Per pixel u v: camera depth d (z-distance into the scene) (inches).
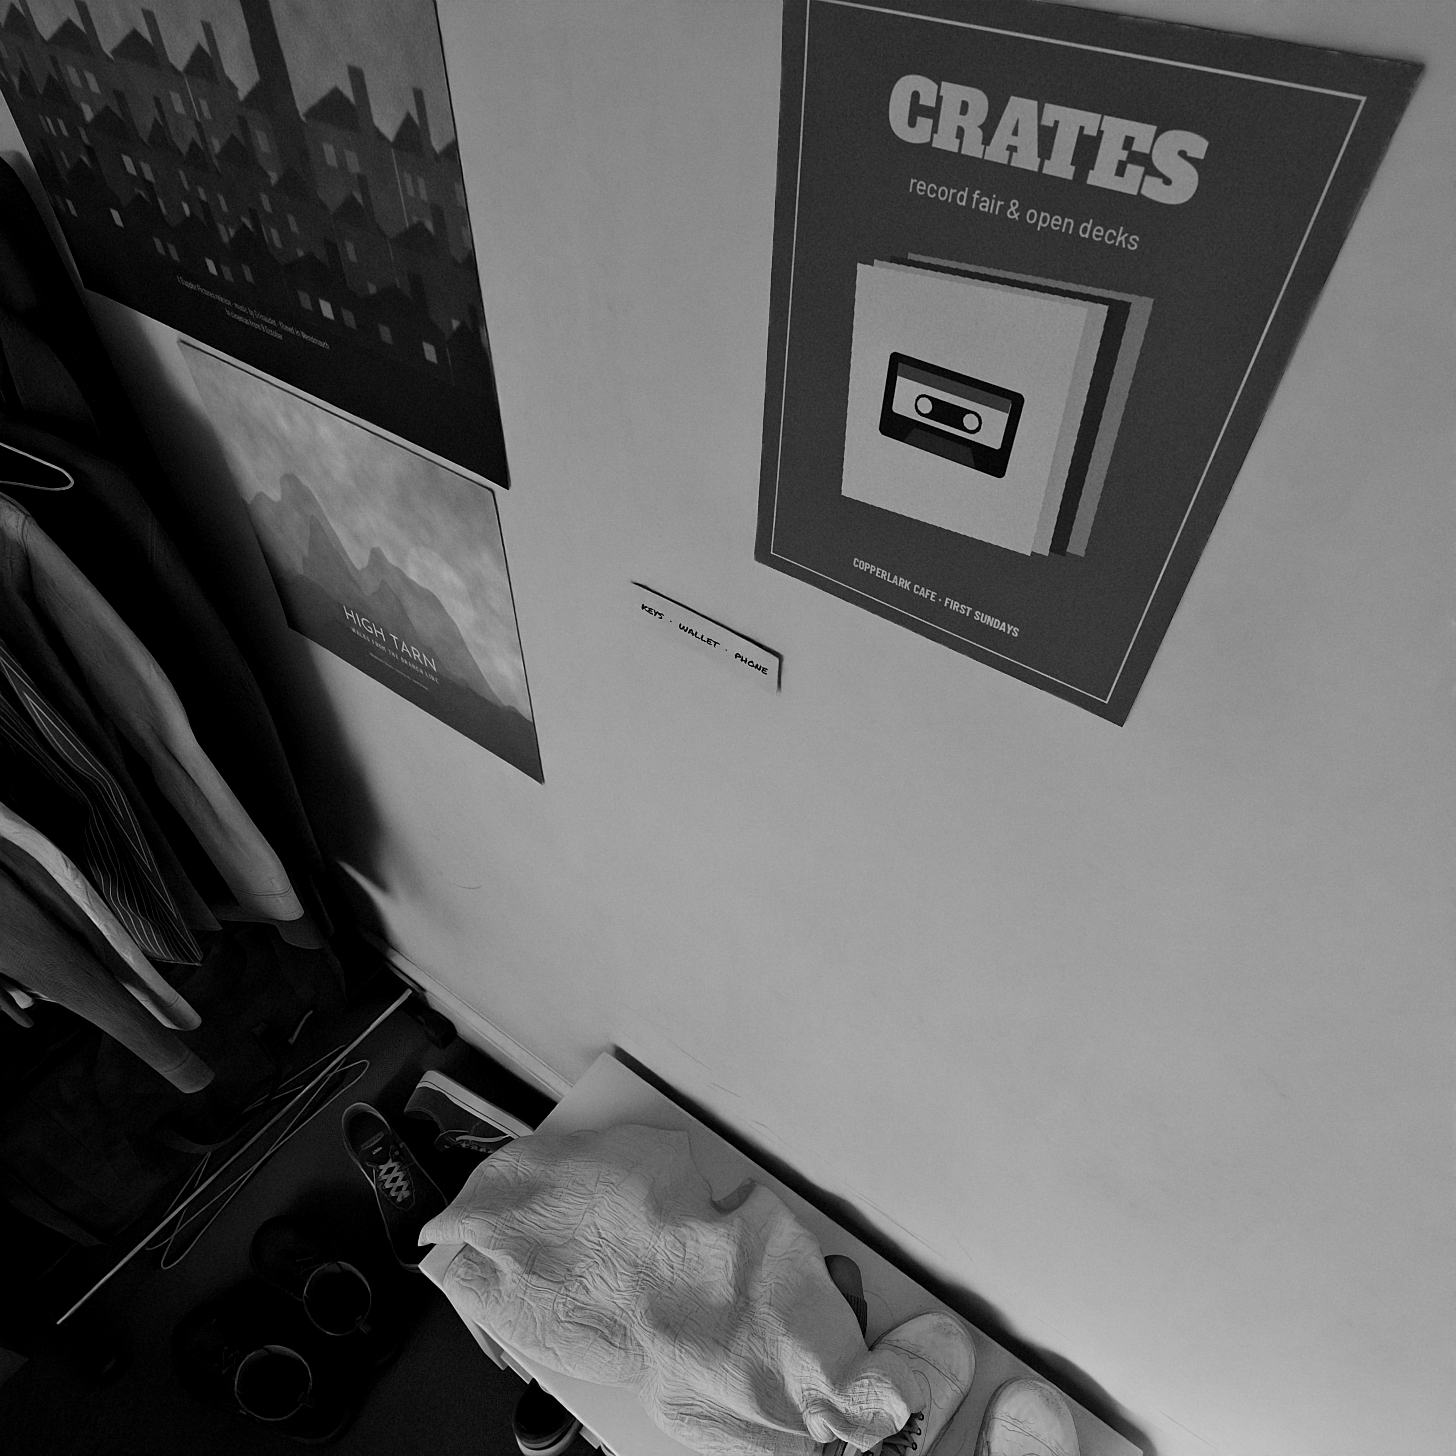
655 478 25.15
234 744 45.04
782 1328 41.11
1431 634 16.25
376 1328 54.04
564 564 29.77
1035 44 14.60
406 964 69.35
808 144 17.55
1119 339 16.37
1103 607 19.50
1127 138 14.61
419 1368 57.45
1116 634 19.69
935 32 15.28
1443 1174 23.13
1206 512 17.20
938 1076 34.55
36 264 35.60
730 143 18.52
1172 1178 29.76
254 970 57.91
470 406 27.81
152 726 40.44
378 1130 65.99
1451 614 15.89
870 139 16.85
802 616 24.92
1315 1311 29.41
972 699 23.14
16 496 36.76
